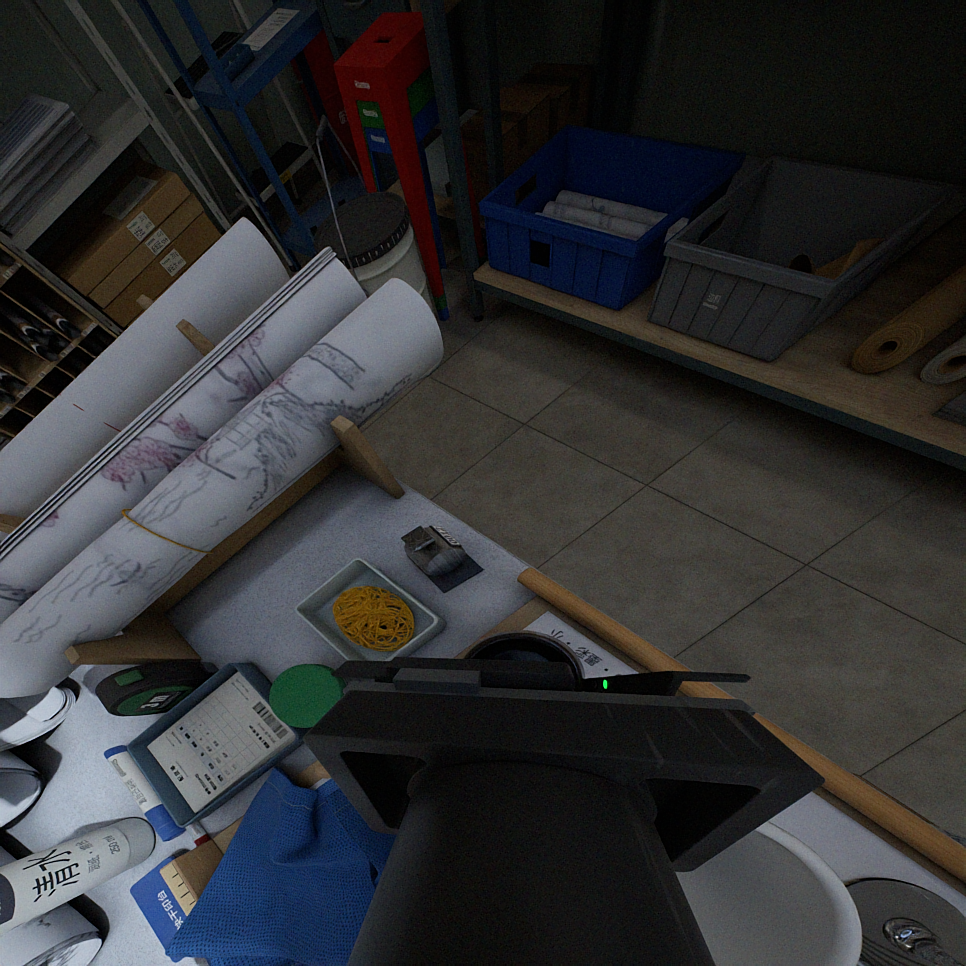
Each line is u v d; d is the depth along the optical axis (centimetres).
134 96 104.0
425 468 117.9
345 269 21.0
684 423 99.3
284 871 22.7
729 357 83.6
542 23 95.6
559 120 98.0
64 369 136.5
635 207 90.6
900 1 66.0
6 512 30.0
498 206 89.4
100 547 20.7
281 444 20.7
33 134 101.5
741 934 10.9
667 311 85.3
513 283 103.4
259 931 20.6
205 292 26.5
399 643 24.6
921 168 78.6
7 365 131.9
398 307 19.0
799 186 71.7
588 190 96.7
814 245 77.1
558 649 15.5
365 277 91.7
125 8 107.9
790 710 81.0
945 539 79.7
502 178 98.4
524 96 94.3
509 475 109.8
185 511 20.9
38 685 24.3
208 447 19.9
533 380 113.9
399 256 89.8
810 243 77.3
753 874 12.1
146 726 30.6
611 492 100.8
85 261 123.7
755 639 85.3
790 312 71.0
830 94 78.1
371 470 24.8
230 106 99.2
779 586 86.1
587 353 110.9
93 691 32.9
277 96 136.5
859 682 78.8
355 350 19.4
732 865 13.0
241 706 27.3
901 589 80.0
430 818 5.1
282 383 19.5
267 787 25.1
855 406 75.0
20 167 103.5
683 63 86.8
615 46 89.7
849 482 86.5
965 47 65.8
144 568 21.9
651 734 5.7
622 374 106.7
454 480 114.4
